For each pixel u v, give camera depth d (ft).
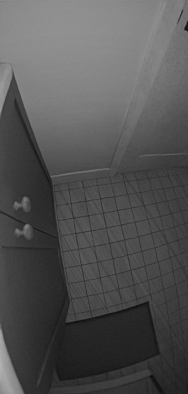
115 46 0.999
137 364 2.152
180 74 1.307
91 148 2.515
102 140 2.363
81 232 3.157
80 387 1.782
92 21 0.756
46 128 1.862
